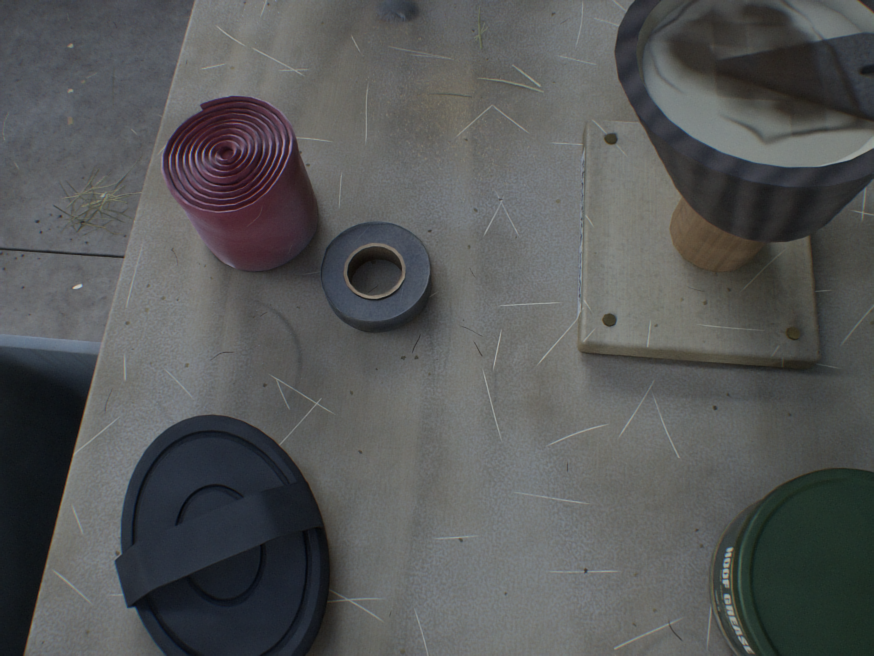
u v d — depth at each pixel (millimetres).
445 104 497
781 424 411
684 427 413
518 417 419
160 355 441
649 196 446
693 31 307
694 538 392
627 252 433
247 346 441
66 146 1560
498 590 387
